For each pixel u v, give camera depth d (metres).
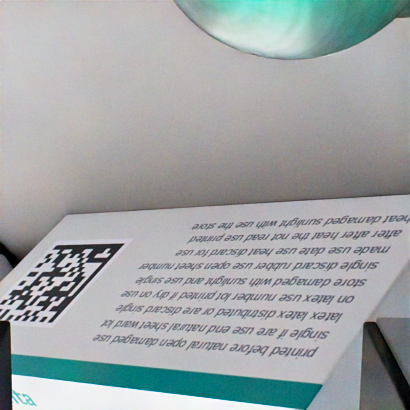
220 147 0.366
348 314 0.293
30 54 0.394
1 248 0.501
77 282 0.393
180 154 0.381
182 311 0.339
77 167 0.424
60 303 0.386
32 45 0.389
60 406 0.355
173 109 0.367
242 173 0.368
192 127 0.368
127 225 0.411
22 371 0.359
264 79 0.333
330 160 0.340
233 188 0.377
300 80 0.324
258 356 0.298
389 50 0.298
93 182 0.424
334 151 0.336
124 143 0.396
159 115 0.374
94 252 0.406
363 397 0.168
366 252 0.314
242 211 0.374
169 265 0.368
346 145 0.331
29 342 0.373
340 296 0.302
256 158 0.359
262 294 0.323
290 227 0.348
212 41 0.335
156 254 0.380
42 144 0.428
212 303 0.334
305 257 0.328
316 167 0.345
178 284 0.354
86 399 0.340
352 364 0.282
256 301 0.322
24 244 0.490
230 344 0.310
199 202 0.393
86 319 0.366
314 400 0.272
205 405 0.298
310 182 0.352
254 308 0.319
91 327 0.360
